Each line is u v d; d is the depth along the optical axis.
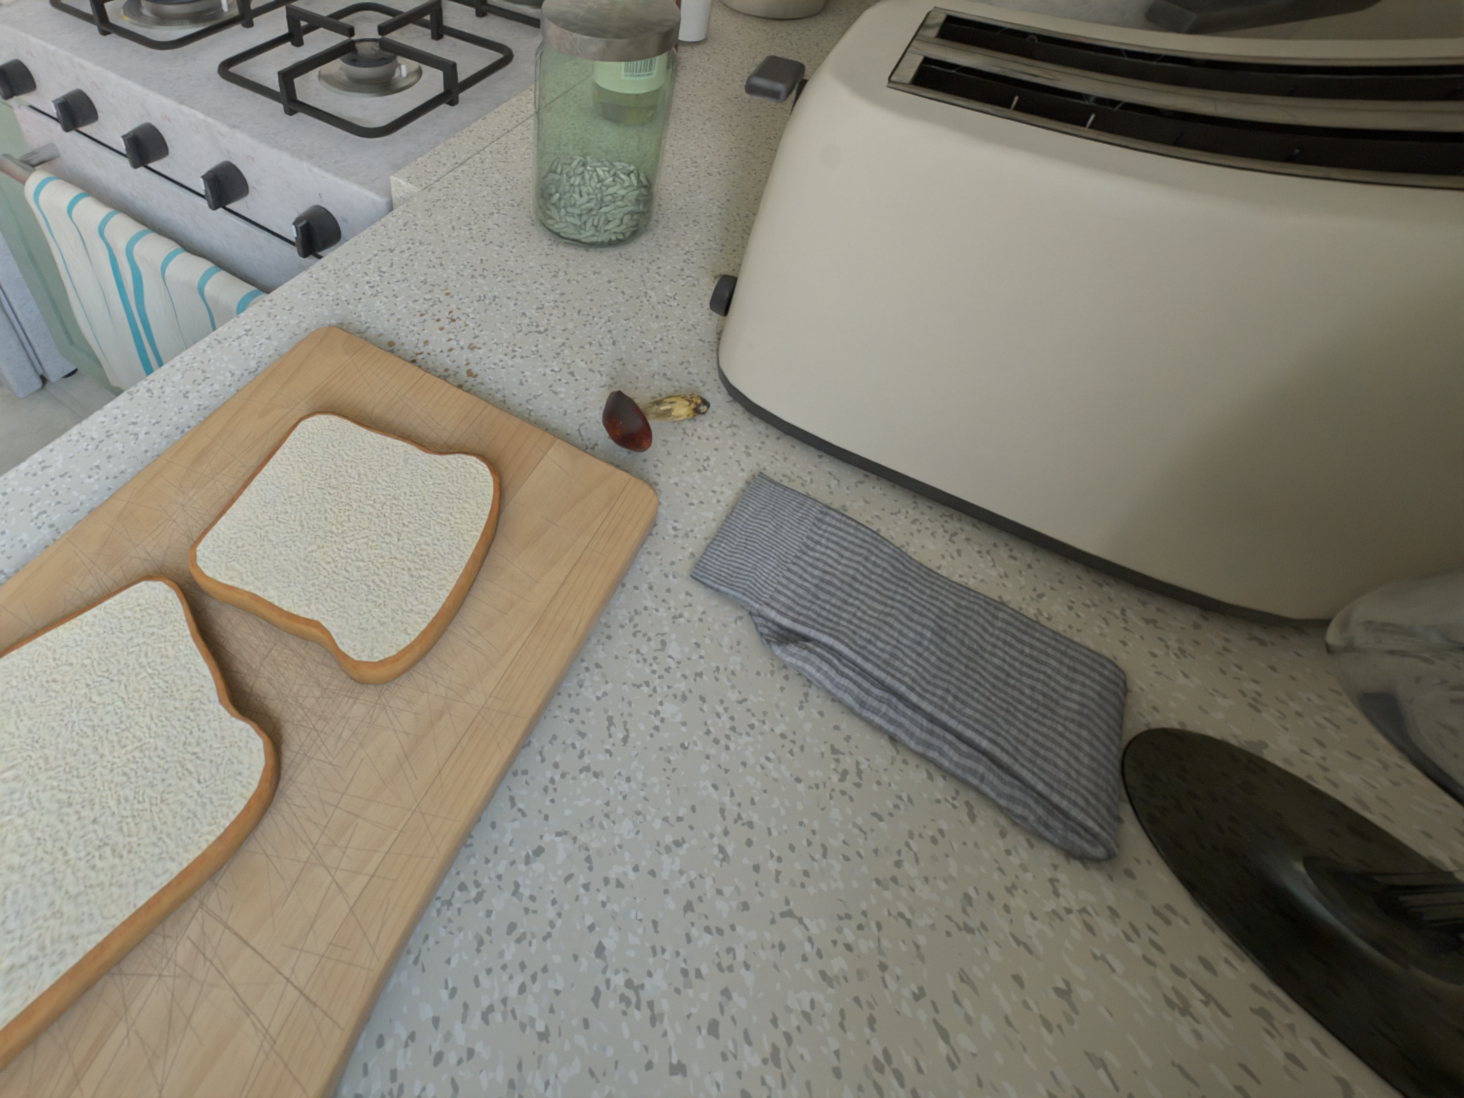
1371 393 0.293
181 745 0.293
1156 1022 0.284
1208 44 0.373
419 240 0.569
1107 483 0.351
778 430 0.447
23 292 1.505
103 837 0.273
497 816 0.305
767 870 0.294
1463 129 0.307
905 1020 0.273
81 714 0.301
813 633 0.346
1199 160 0.298
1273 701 0.352
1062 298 0.319
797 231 0.373
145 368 0.981
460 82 0.761
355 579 0.342
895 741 0.328
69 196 0.864
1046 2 0.522
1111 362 0.322
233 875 0.276
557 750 0.323
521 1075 0.259
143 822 0.276
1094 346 0.322
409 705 0.317
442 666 0.329
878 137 0.330
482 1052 0.261
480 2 0.902
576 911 0.284
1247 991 0.293
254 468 0.400
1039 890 0.298
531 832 0.301
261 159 0.718
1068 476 0.359
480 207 0.601
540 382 0.470
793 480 0.422
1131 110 0.334
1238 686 0.354
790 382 0.416
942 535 0.399
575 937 0.279
